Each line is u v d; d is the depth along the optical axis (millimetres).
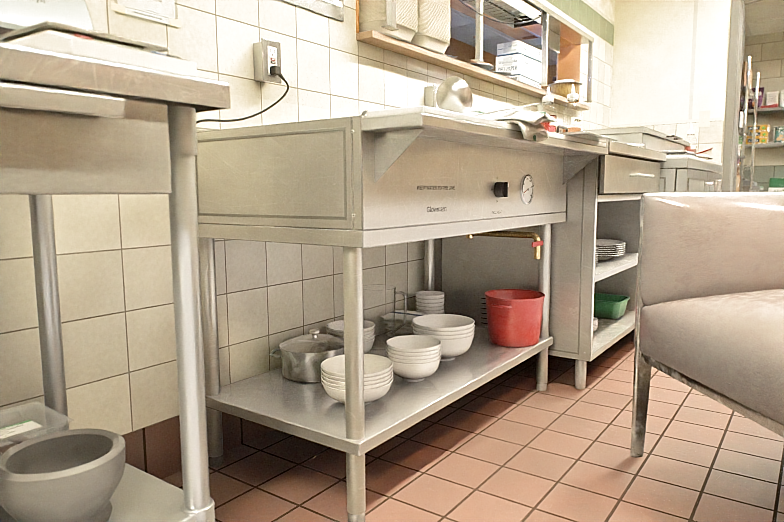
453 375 1722
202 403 950
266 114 1740
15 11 914
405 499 1419
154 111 819
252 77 1689
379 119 1128
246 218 1375
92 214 1342
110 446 967
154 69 807
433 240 2402
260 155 1327
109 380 1399
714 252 1488
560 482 1497
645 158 2454
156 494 1015
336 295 2046
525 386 2230
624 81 4431
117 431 1424
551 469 1567
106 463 884
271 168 1311
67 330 1313
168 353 1524
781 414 1085
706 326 1324
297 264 1883
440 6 2285
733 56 4002
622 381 2281
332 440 1304
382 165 1183
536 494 1438
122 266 1408
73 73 717
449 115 1158
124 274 1413
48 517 847
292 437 1781
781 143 6596
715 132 4118
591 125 4151
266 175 1322
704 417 1917
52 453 972
